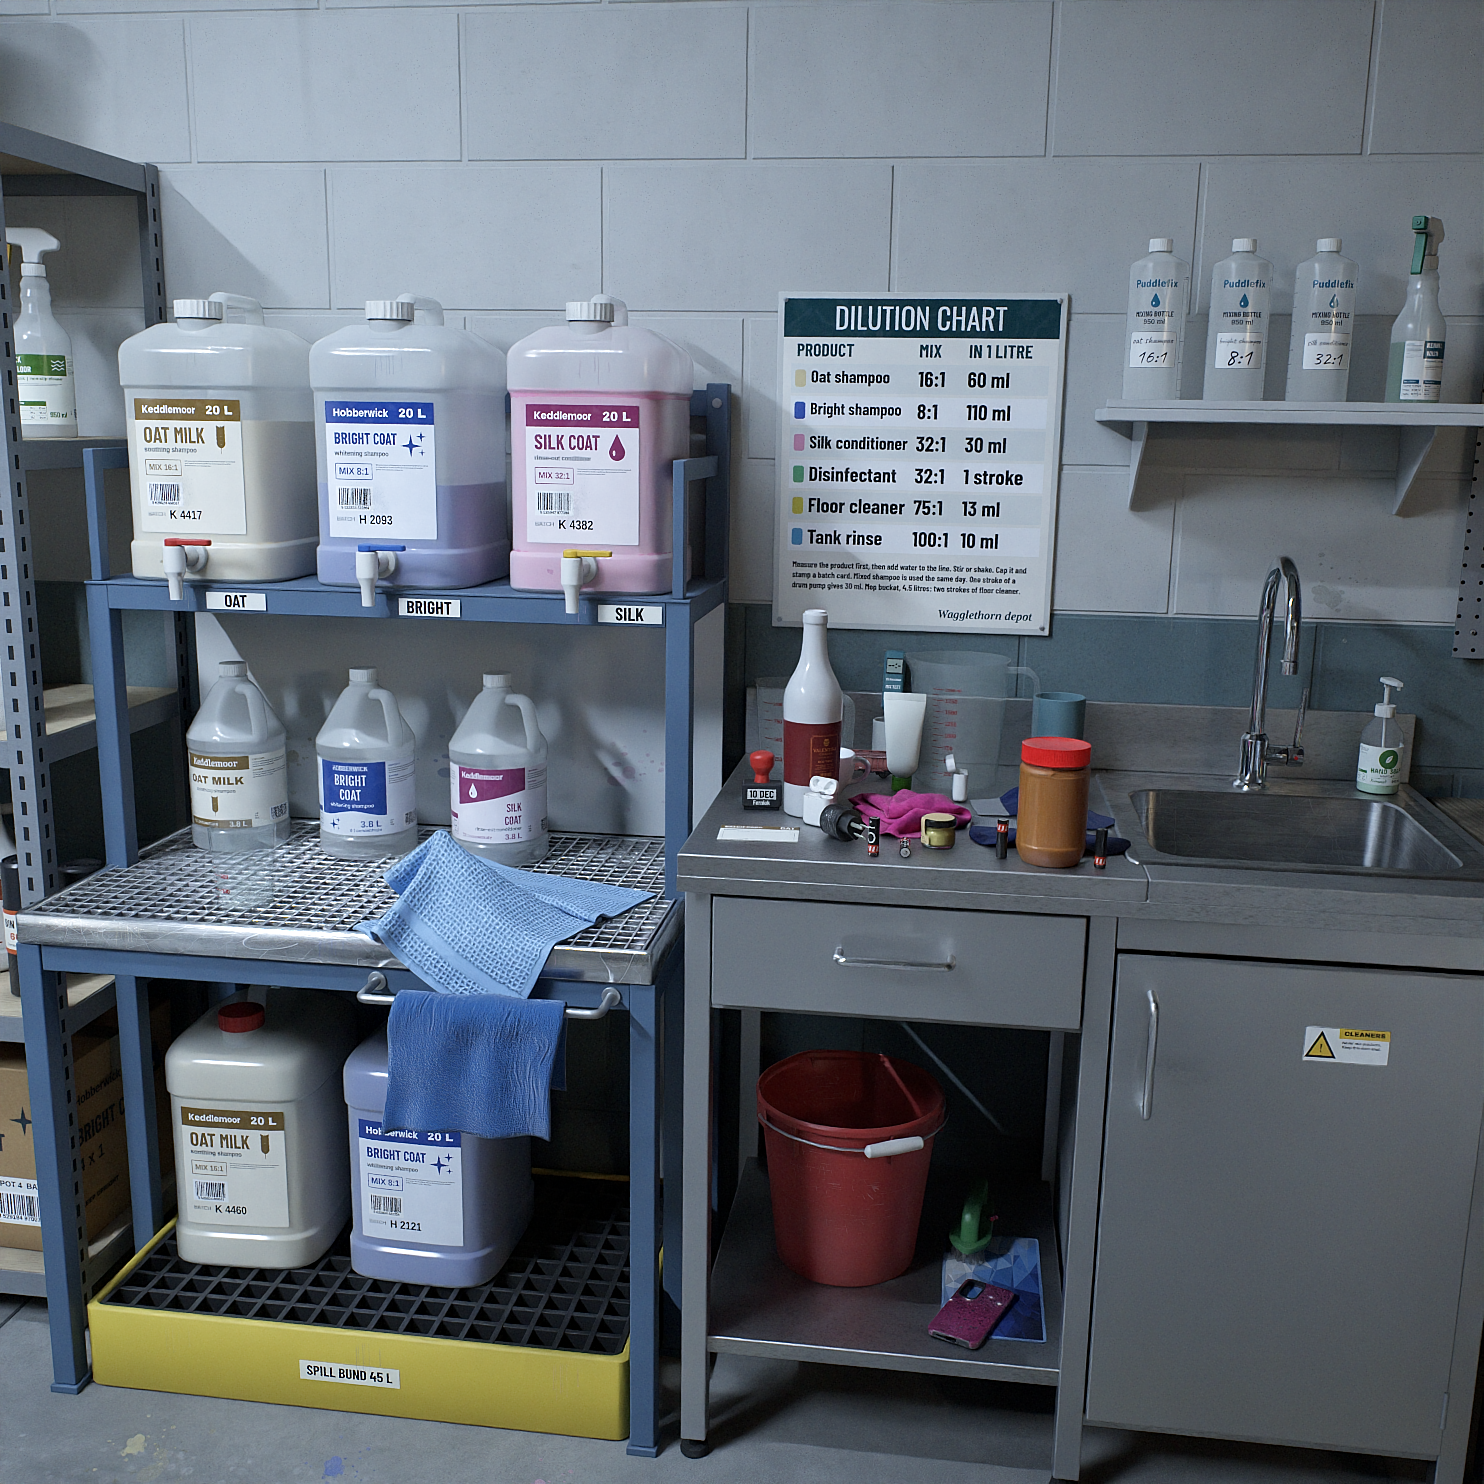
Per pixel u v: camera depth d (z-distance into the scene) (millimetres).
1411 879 1869
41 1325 2419
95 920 2084
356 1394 2209
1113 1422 2038
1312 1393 1968
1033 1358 2064
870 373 2370
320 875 2298
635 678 2480
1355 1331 1943
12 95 2480
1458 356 2255
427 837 2516
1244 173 2245
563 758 2525
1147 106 2245
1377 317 2262
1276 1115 1899
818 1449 2157
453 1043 1959
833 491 2415
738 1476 2099
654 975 2001
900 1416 2231
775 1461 2130
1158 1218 1949
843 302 2354
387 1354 2188
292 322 2491
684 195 2363
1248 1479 2109
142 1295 2282
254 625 2554
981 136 2286
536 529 2154
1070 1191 1986
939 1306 2182
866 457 2397
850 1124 2412
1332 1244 1923
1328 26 2190
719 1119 2630
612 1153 2716
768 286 2373
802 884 1914
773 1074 2344
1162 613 2392
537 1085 1955
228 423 2187
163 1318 2229
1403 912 1816
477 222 2416
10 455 2120
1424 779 2386
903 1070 2369
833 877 1907
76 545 2623
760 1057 2580
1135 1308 1979
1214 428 2324
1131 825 2091
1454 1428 1966
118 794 2305
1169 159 2258
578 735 2513
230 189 2461
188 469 2207
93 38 2442
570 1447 2153
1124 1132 1932
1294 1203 1919
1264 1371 1971
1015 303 2319
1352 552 2332
